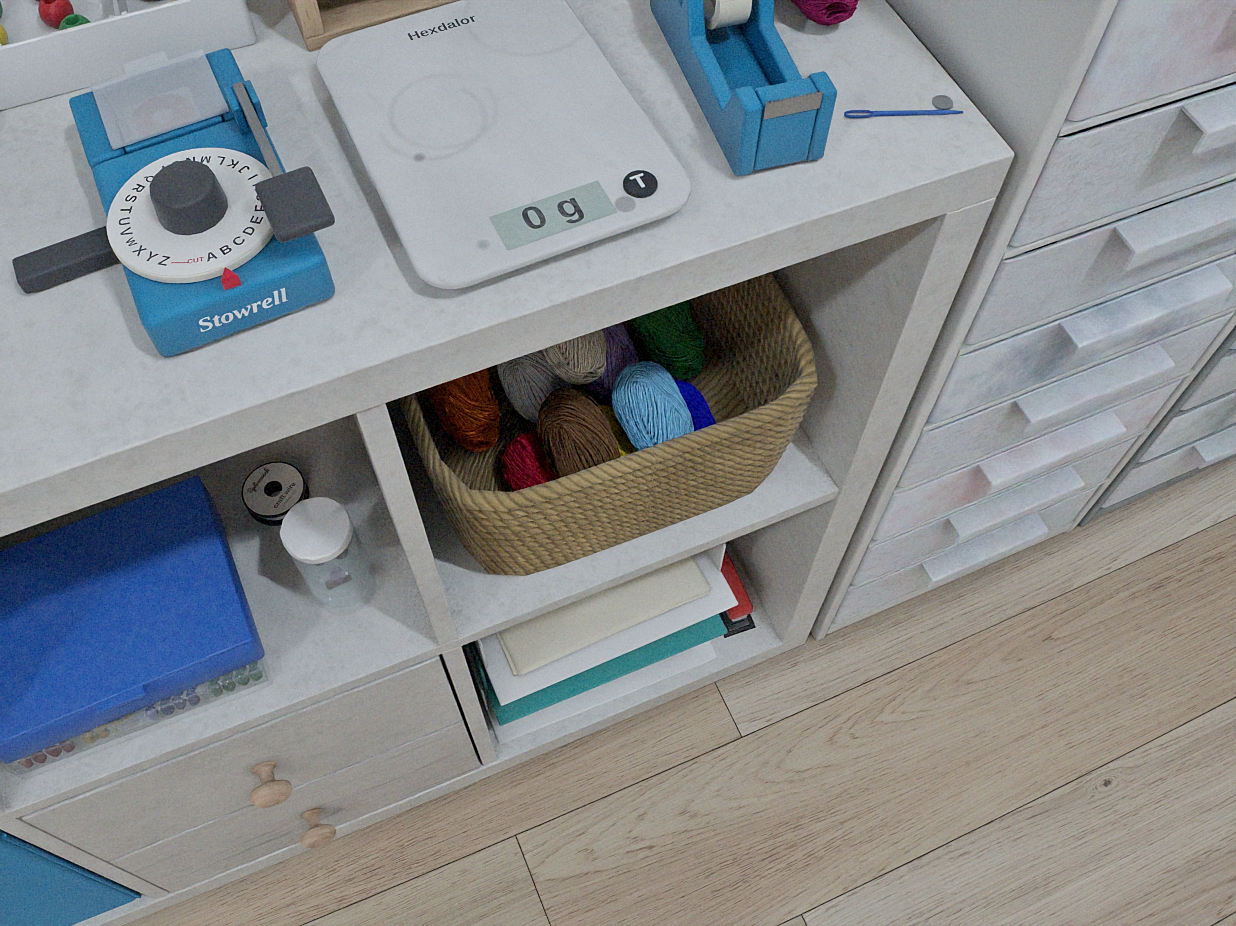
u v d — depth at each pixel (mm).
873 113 620
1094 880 1139
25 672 755
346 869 1134
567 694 1125
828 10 639
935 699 1235
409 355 538
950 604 1294
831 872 1140
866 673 1250
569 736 1184
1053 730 1219
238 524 900
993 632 1276
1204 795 1184
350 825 1128
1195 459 1311
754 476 879
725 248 573
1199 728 1222
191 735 812
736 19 604
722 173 598
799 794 1180
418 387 562
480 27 628
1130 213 717
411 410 780
